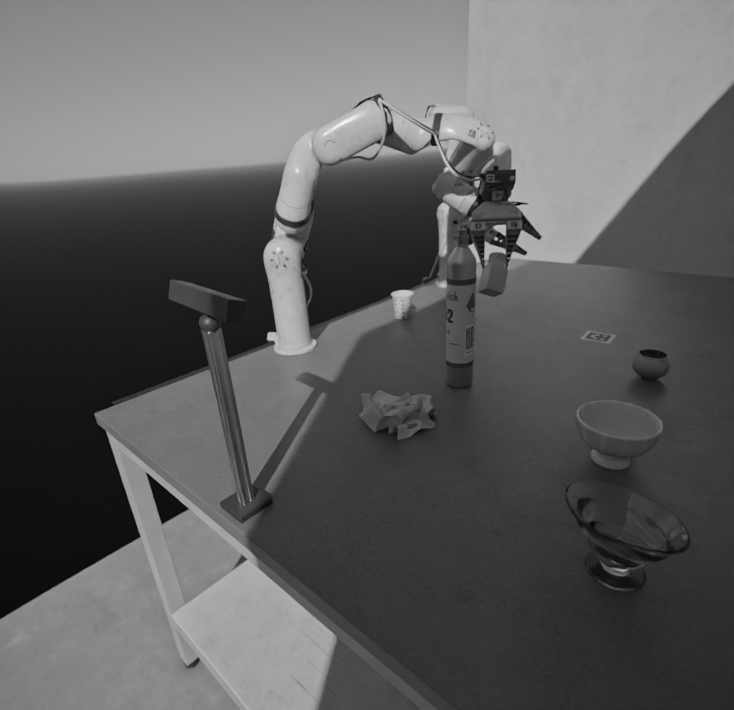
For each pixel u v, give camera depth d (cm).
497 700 47.4
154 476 96.9
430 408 91.5
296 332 133.1
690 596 56.6
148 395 116.8
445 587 59.8
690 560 61.1
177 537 193.6
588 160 265.7
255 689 112.0
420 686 50.3
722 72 221.6
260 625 127.3
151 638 152.8
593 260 281.6
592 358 118.0
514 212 115.8
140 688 138.8
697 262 246.9
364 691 109.8
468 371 107.0
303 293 131.7
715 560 61.0
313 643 121.5
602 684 48.3
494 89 287.9
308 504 75.7
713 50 221.8
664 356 105.7
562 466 80.2
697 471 76.6
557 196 283.5
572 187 276.2
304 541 68.6
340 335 146.4
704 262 244.9
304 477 82.1
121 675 142.8
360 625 55.9
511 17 269.0
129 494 117.6
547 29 258.9
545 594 57.9
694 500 70.7
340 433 94.2
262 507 75.1
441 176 133.9
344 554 65.8
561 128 269.8
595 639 52.4
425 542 66.8
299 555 66.3
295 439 93.4
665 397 98.4
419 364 122.1
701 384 102.2
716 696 47.9
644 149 246.4
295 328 132.6
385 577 61.9
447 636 53.9
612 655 50.7
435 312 160.3
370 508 73.8
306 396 110.1
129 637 153.8
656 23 230.6
